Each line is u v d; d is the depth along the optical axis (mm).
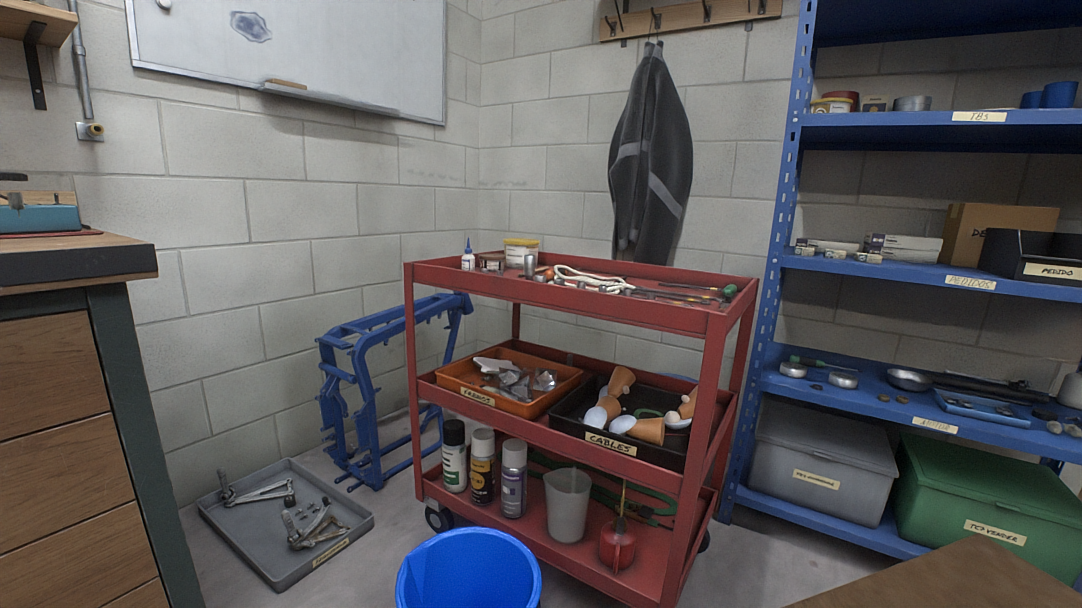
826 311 1397
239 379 1318
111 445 617
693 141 1531
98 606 625
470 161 2044
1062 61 969
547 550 935
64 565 583
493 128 2007
